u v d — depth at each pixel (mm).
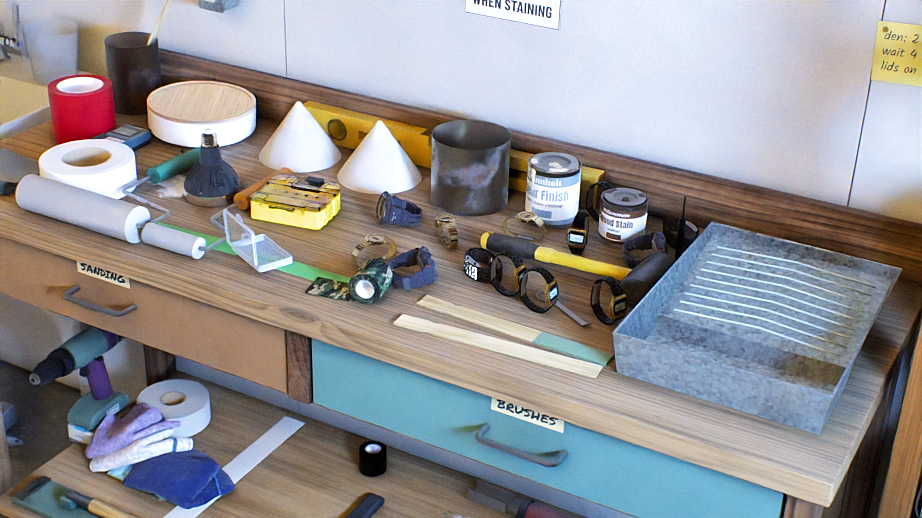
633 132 2179
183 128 2369
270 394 2872
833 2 1931
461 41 2271
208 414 2781
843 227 2040
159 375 2914
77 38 2723
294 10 2420
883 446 2186
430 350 1801
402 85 2369
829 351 1777
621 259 2057
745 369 1777
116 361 3088
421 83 2347
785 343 1798
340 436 2758
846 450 1622
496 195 2180
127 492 2572
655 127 2155
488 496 2529
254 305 1917
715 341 1822
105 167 2178
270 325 1966
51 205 2086
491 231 2131
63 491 2550
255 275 1976
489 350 1805
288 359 1971
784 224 2087
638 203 2062
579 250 2042
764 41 2006
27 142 2399
